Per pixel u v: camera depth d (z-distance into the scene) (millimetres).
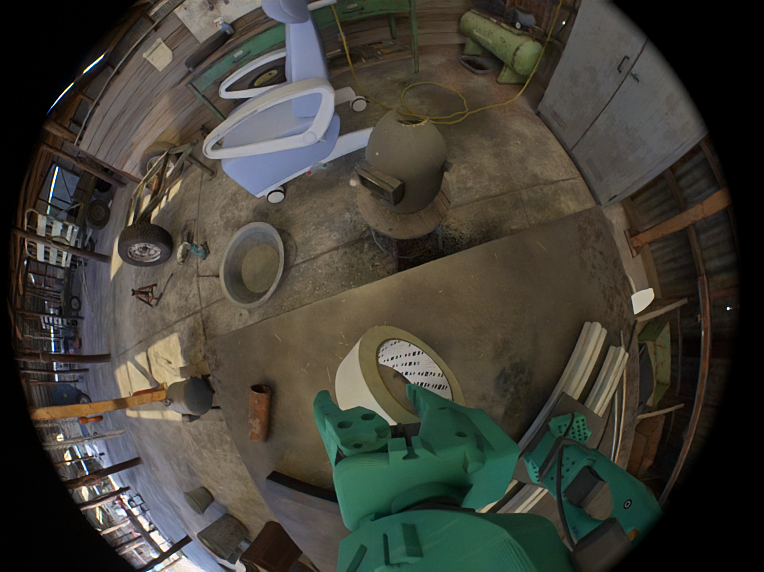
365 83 1344
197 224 1422
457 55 1273
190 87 721
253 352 300
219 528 780
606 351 207
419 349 195
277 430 277
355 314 282
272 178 1043
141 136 1000
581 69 415
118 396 1555
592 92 464
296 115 769
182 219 1482
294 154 946
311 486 247
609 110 432
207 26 472
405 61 1335
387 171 437
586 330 209
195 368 1096
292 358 288
